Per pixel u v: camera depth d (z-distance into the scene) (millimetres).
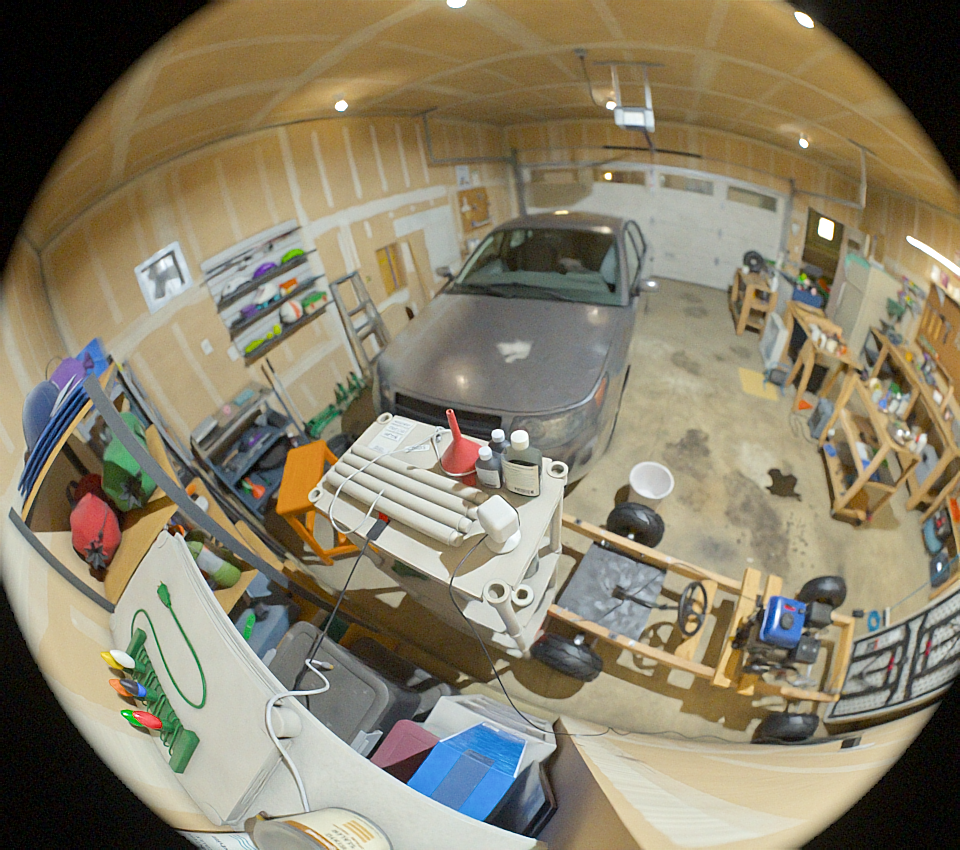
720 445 2246
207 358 1859
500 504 525
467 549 580
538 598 849
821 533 1481
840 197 2105
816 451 1986
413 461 759
